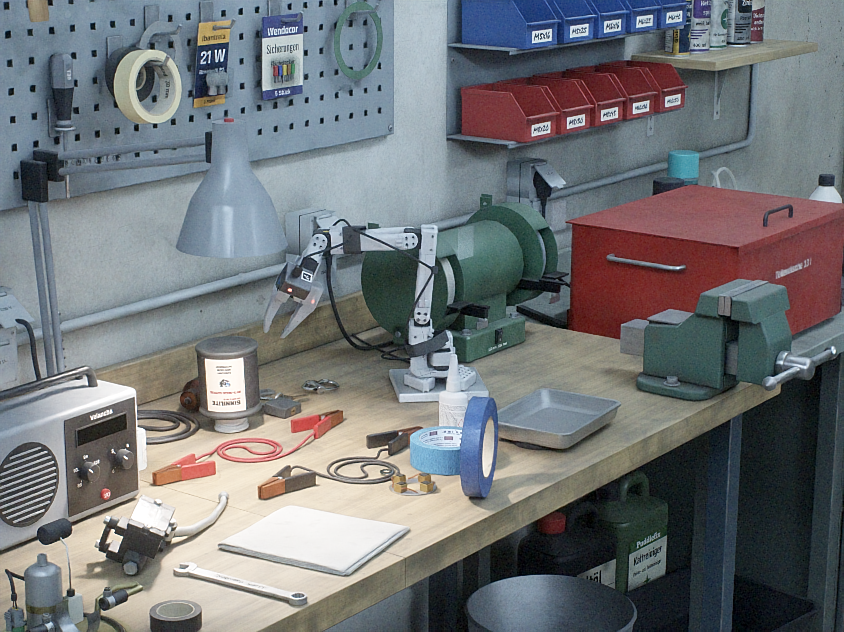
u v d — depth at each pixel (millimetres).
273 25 2777
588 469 2438
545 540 3400
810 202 3328
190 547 2147
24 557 2115
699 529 3097
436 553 2171
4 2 2391
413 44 3123
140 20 2576
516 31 3130
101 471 2236
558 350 2999
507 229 3018
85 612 1906
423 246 2662
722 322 2701
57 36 2456
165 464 2436
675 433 2628
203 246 2183
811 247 3202
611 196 3749
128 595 1876
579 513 3455
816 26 4418
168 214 2703
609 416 2579
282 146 2867
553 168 3421
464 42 3204
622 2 3406
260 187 2215
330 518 2228
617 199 3771
